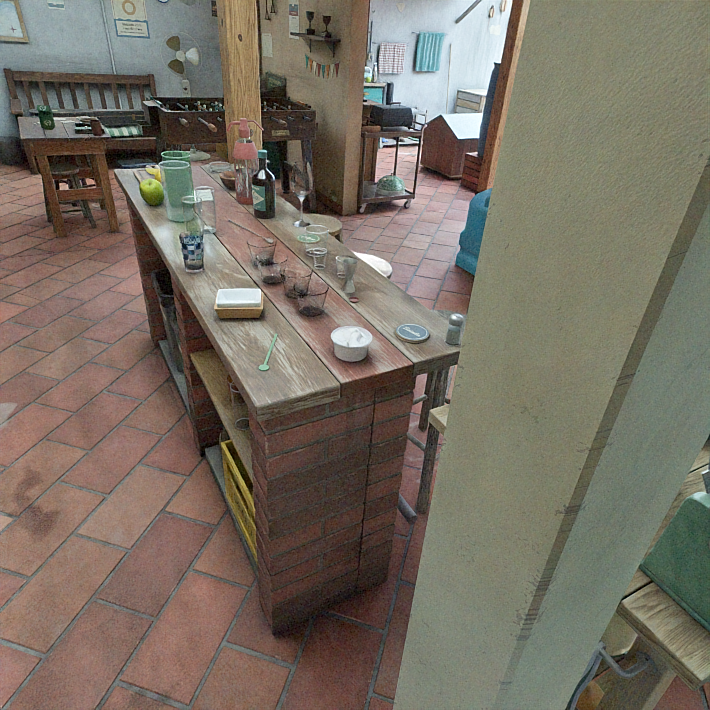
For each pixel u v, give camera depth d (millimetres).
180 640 1609
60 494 2046
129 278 3648
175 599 1715
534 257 461
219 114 4273
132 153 6533
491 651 658
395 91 7766
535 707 760
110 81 6018
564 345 452
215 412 2165
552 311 456
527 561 558
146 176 2402
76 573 1774
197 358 1940
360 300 1541
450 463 648
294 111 4542
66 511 1981
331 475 1390
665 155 348
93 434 2332
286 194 5551
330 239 1944
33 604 1681
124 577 1770
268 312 1445
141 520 1964
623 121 367
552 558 528
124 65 6073
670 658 791
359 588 1740
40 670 1524
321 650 1606
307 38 4952
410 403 1396
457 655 737
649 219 365
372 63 7404
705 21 314
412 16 7355
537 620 584
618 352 408
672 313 388
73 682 1502
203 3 6143
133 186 2329
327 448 1333
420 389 2761
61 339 2953
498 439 557
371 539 1631
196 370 2023
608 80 371
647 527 605
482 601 651
